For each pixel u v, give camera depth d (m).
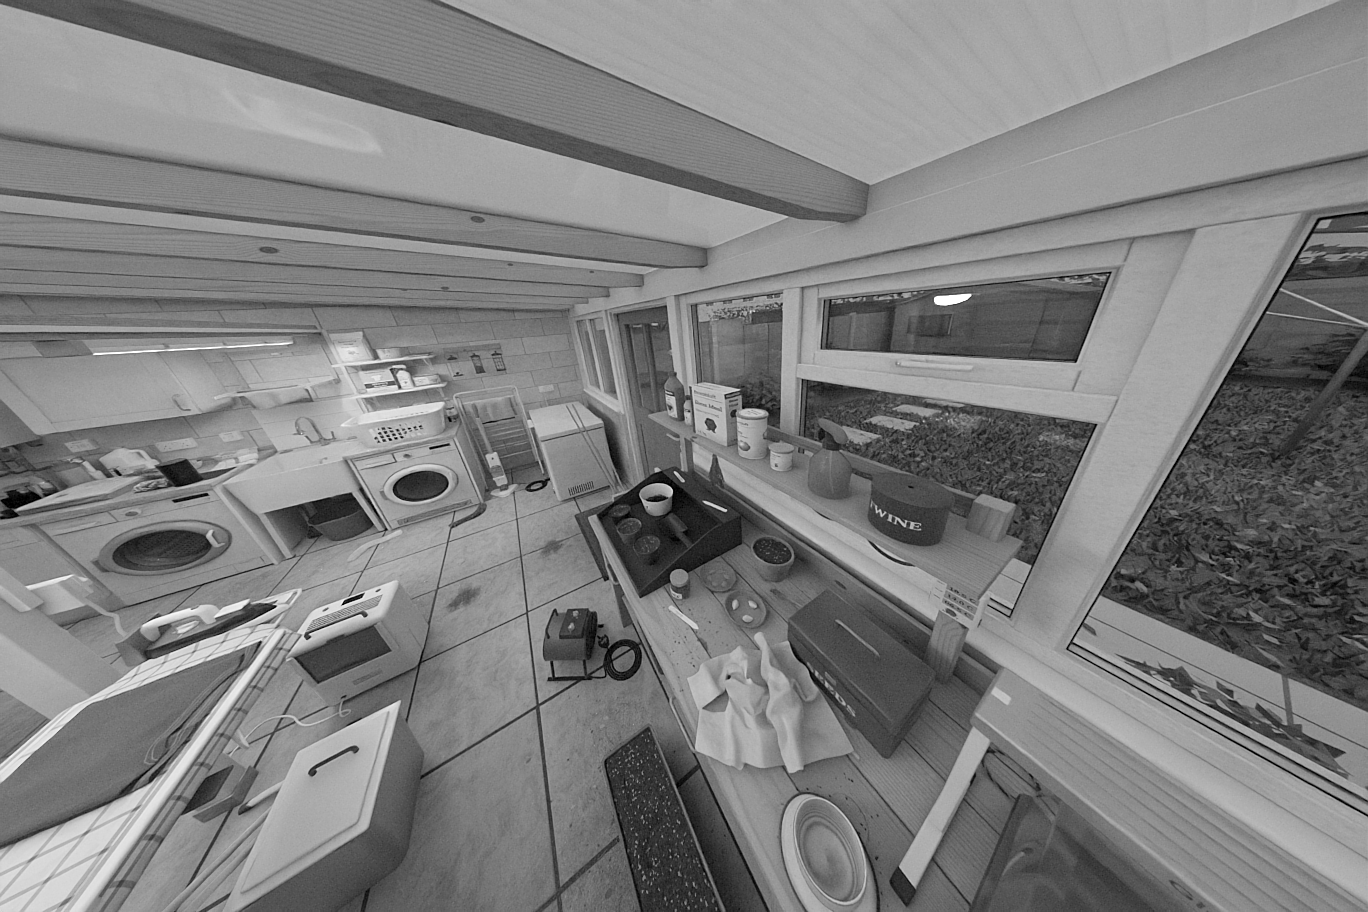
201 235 0.842
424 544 2.125
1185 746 0.453
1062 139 0.394
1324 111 0.271
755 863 0.684
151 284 1.420
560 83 0.314
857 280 0.685
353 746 0.867
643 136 0.366
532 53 0.297
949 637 0.582
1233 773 0.423
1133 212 0.373
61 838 0.495
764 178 0.467
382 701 1.219
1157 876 0.234
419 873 0.821
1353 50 0.261
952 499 0.464
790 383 0.908
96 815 0.517
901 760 0.523
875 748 0.536
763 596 0.844
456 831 0.886
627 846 0.773
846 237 0.640
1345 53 0.263
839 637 0.618
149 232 0.801
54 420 1.649
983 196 0.459
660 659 0.705
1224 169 0.312
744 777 0.516
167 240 0.818
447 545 2.100
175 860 0.871
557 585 1.708
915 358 0.624
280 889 0.679
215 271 1.184
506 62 0.290
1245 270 0.328
